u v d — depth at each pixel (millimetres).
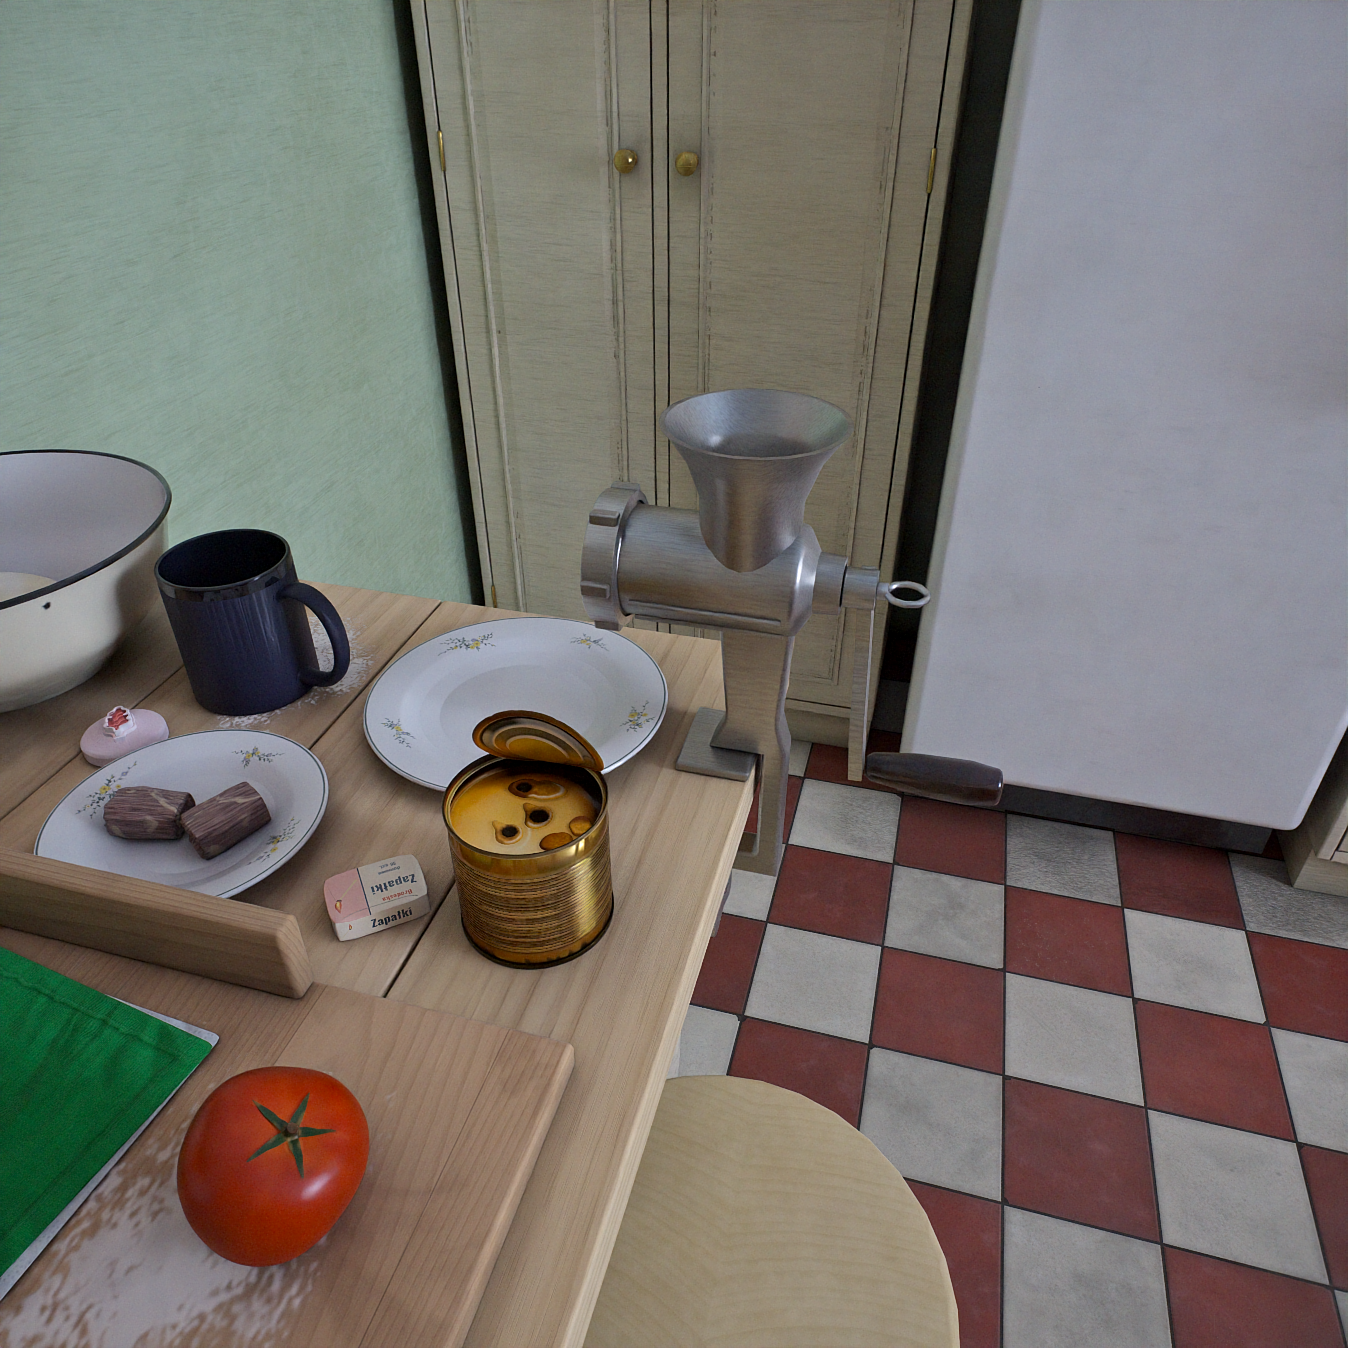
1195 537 1266
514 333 1530
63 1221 377
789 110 1267
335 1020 450
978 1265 1105
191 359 1078
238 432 1168
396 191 1409
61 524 770
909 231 1310
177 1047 436
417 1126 409
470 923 494
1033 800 1642
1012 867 1593
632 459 1597
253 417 1189
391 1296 357
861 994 1397
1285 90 1000
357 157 1309
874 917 1510
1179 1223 1142
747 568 527
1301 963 1438
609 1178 408
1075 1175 1187
